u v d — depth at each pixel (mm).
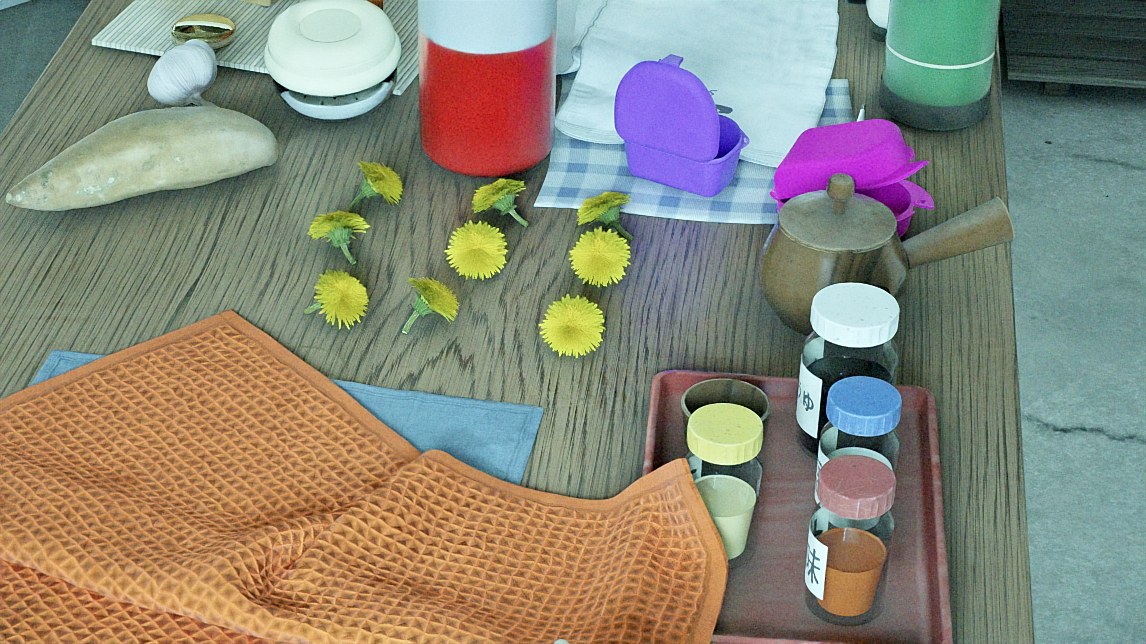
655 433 1413
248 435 1428
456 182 1696
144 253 1606
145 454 1408
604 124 1766
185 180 1660
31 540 1310
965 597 1322
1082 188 3137
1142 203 3108
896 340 1537
